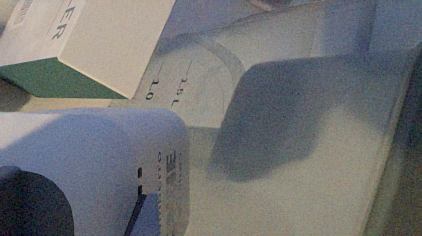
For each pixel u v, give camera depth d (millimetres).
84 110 174
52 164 122
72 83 271
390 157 191
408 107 194
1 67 310
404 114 194
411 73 200
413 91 195
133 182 126
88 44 241
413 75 198
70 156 123
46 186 121
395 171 188
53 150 123
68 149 123
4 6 350
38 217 122
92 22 242
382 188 188
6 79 341
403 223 189
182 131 192
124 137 126
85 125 125
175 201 176
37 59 256
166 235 164
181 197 188
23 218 123
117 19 248
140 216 112
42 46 259
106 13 245
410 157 190
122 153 125
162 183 158
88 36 241
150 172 143
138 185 128
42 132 125
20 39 301
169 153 167
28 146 124
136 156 127
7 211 115
